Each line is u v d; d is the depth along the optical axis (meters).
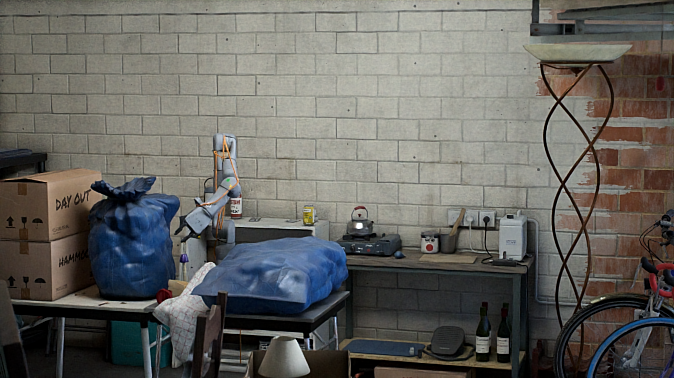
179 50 6.865
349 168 6.650
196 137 6.897
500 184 6.414
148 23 6.902
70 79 7.089
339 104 6.624
